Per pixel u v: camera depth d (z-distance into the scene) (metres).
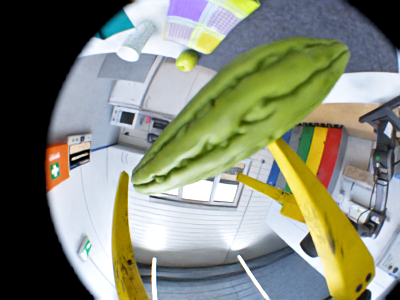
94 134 0.610
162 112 1.139
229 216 2.714
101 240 0.644
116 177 1.158
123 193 0.052
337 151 1.490
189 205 2.214
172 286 1.735
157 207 1.895
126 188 0.057
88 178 0.580
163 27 0.111
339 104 1.023
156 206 1.882
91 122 0.496
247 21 0.116
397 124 0.103
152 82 0.945
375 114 0.164
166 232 2.085
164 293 1.388
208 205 2.442
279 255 3.894
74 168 0.304
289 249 4.352
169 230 2.110
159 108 1.105
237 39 0.180
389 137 0.134
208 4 0.065
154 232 1.947
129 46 0.082
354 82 0.150
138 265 1.719
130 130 1.358
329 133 1.649
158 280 1.681
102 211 0.858
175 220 2.130
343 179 1.659
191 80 1.169
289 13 0.069
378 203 0.195
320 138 1.813
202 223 2.439
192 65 0.262
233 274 2.931
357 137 1.453
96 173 0.759
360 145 1.392
